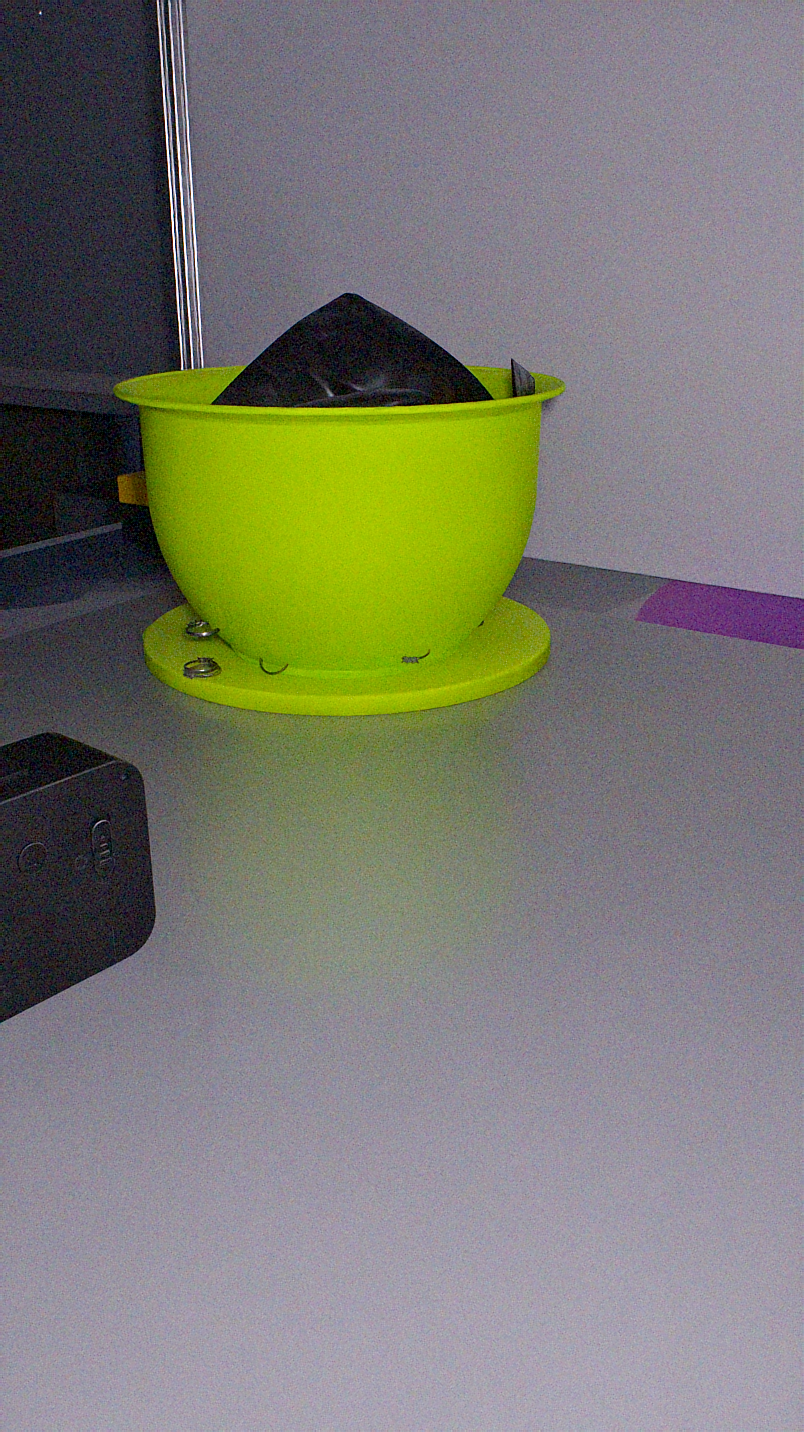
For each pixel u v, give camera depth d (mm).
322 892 444
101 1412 245
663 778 538
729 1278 276
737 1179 306
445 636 630
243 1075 345
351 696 609
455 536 583
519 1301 270
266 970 395
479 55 833
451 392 721
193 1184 305
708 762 555
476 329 900
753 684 654
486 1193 301
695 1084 341
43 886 367
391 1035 362
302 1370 254
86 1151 316
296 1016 372
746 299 782
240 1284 275
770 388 791
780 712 614
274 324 1005
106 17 1668
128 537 991
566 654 704
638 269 816
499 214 861
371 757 562
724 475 827
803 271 757
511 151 841
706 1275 277
